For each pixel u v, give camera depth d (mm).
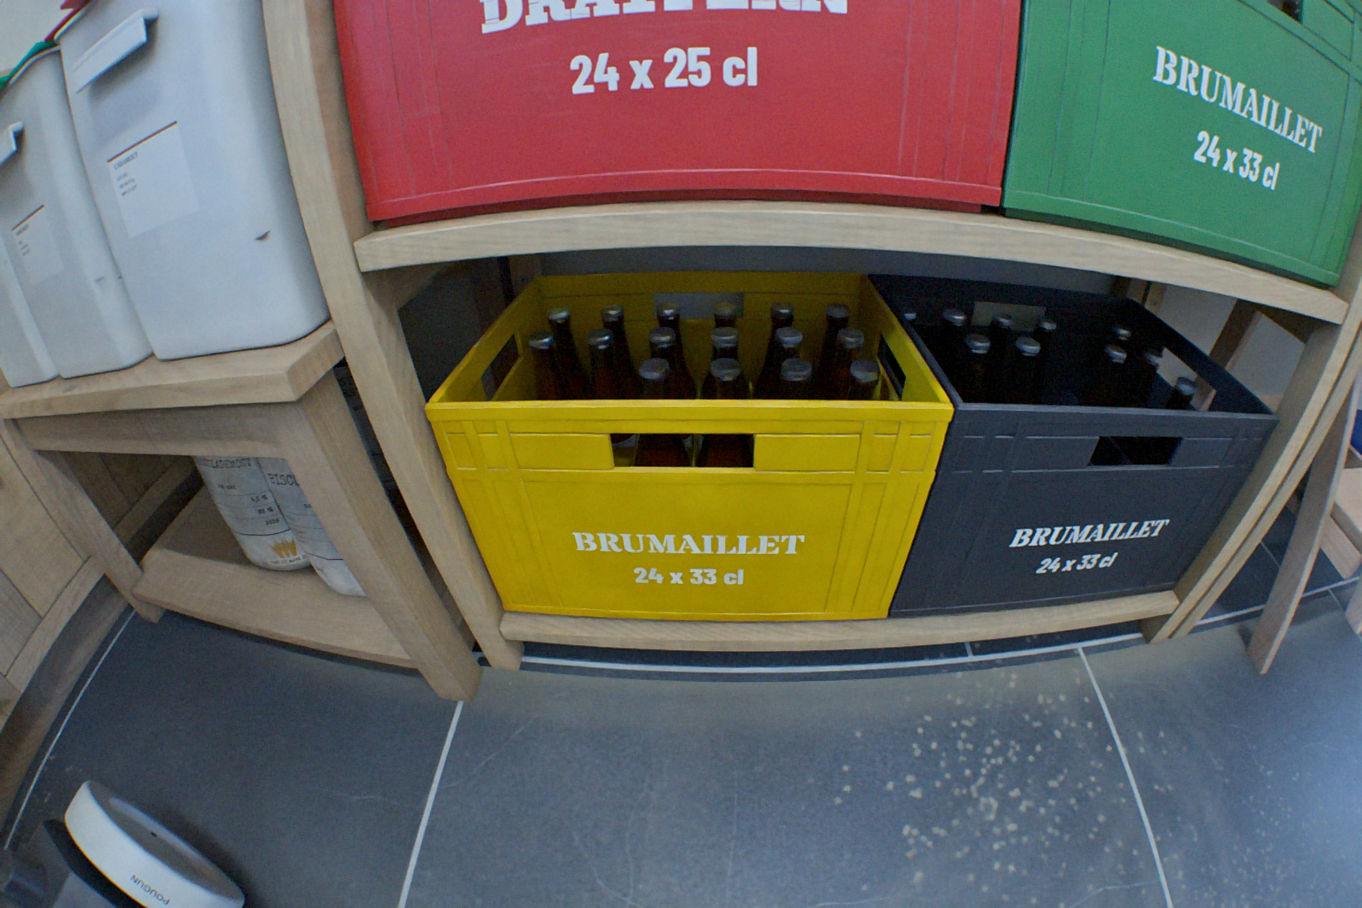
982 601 512
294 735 484
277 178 264
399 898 358
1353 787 277
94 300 273
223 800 394
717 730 529
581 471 422
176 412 322
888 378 536
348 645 514
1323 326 292
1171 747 429
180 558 597
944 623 523
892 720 525
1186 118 227
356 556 398
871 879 388
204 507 694
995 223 278
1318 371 303
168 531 642
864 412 378
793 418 384
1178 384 469
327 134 251
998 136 258
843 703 547
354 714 520
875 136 268
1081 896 329
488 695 558
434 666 501
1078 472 404
